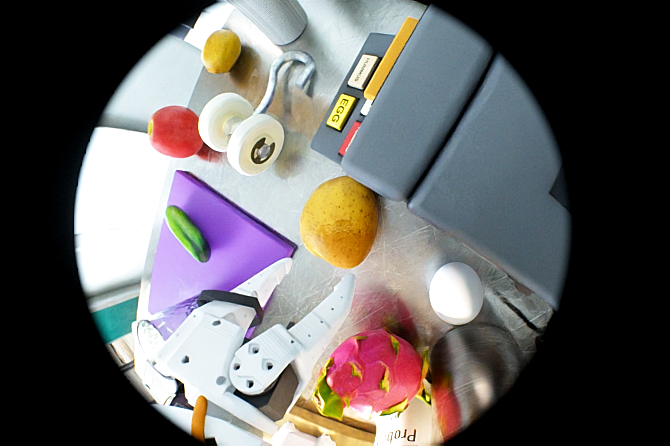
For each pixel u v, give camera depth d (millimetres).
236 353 87
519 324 180
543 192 63
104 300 1290
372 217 177
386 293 224
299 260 257
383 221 216
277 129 215
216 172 286
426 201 78
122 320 1832
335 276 243
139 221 1315
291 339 95
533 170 64
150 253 371
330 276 245
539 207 65
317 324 112
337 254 173
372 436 247
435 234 200
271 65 220
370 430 253
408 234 209
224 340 92
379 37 172
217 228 281
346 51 206
